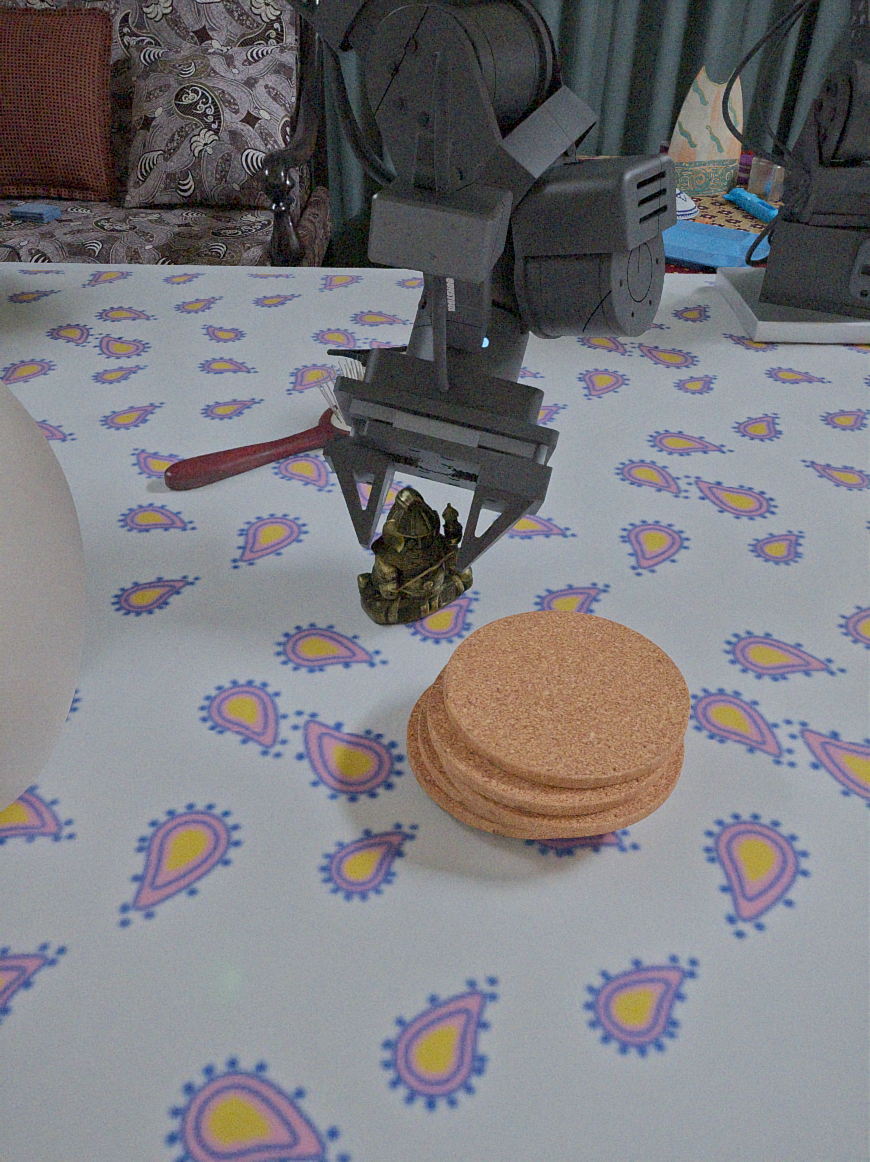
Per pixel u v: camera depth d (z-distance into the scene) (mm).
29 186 2351
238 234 2153
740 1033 304
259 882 348
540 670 391
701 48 2620
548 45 426
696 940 331
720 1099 287
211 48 2305
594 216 392
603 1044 301
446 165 317
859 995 315
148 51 2313
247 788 384
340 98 455
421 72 401
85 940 328
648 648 403
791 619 479
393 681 437
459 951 326
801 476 597
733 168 2313
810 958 326
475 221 313
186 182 2267
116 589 492
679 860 358
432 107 313
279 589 494
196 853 358
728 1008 311
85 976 317
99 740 405
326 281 883
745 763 399
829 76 703
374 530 467
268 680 437
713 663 451
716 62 2608
